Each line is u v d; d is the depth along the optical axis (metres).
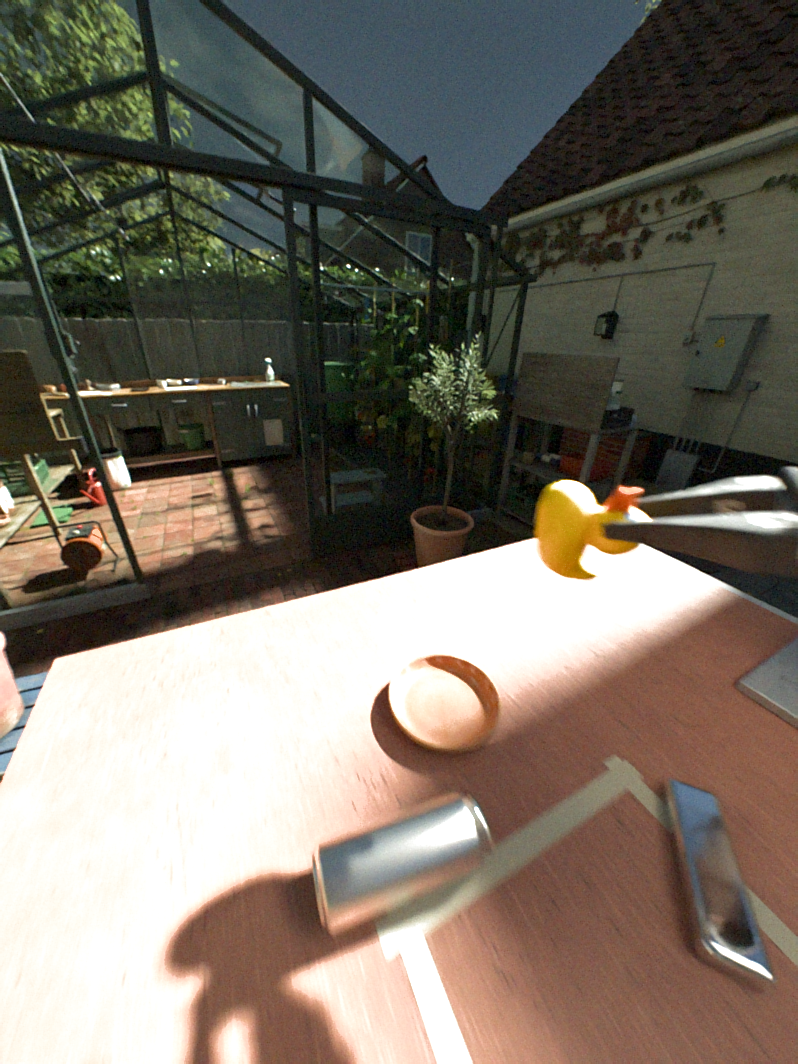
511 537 2.729
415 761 0.441
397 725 0.484
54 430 1.515
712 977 0.278
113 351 4.102
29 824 0.364
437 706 0.500
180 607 1.938
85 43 9.767
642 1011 0.263
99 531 2.214
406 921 0.310
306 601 0.717
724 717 0.494
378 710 0.505
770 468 3.005
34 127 1.079
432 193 1.742
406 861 0.303
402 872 0.299
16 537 2.580
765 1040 0.250
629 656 0.597
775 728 0.478
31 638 1.694
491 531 2.813
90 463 3.505
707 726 0.482
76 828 0.363
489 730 0.451
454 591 0.755
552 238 4.351
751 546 0.198
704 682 0.548
